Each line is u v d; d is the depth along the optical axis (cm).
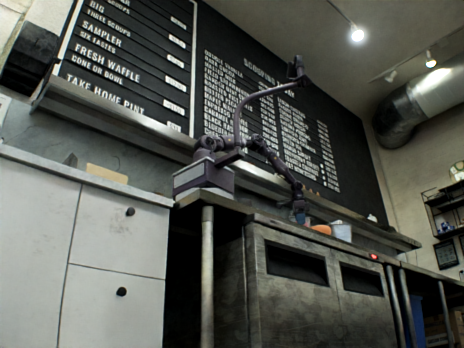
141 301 112.9
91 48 220.4
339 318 145.3
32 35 169.5
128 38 246.7
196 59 291.5
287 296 129.2
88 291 102.8
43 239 99.8
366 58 405.8
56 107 171.6
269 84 359.7
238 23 360.5
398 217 443.1
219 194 137.8
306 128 375.7
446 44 384.4
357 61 409.5
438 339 289.8
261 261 127.2
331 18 358.3
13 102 170.2
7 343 81.7
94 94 170.7
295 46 388.2
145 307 113.0
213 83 293.2
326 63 410.9
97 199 116.5
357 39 357.3
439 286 265.2
